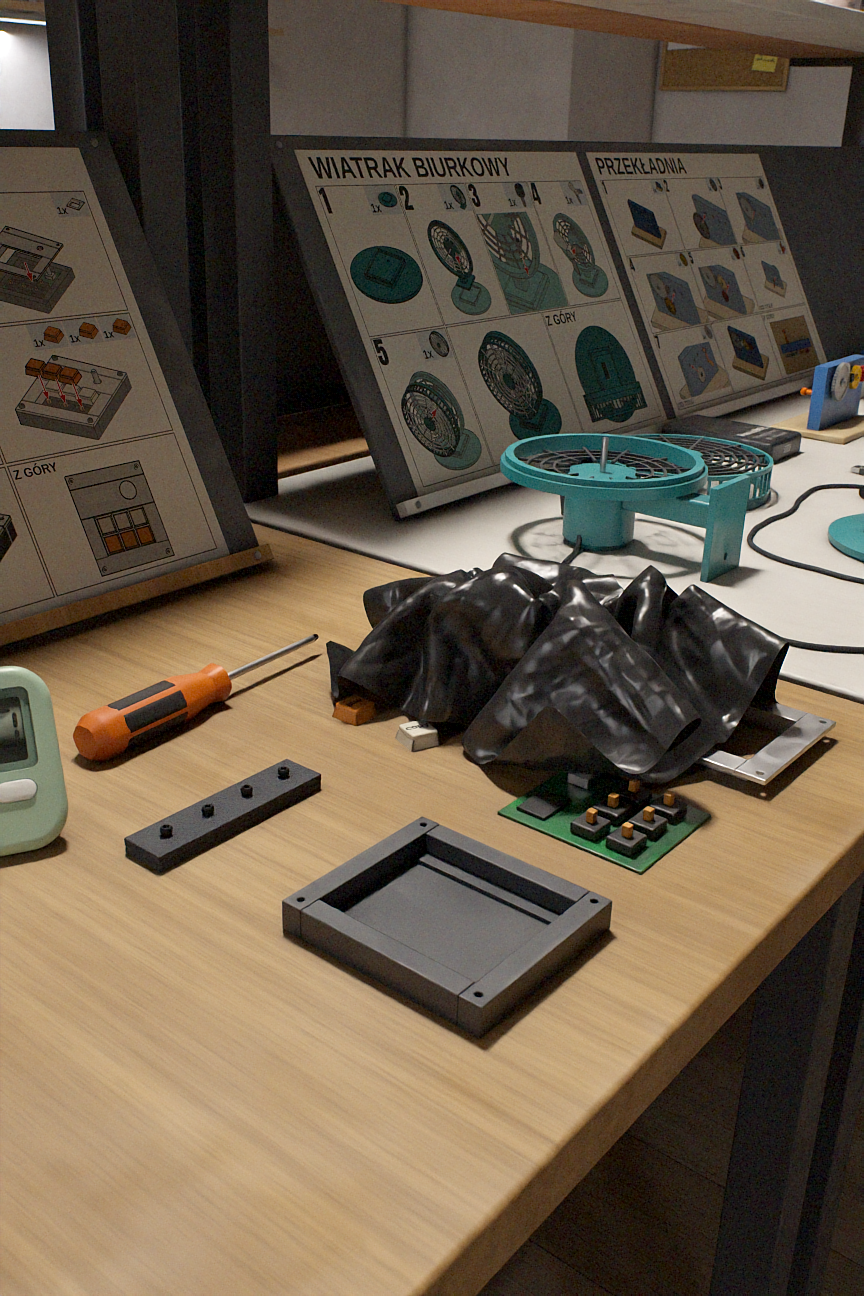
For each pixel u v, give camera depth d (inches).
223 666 29.00
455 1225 14.40
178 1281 13.60
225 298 39.18
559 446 39.96
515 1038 17.39
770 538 39.48
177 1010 17.74
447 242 44.40
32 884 20.55
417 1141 15.57
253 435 40.83
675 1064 18.08
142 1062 16.74
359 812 23.00
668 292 54.82
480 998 17.32
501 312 45.83
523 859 21.67
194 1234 14.18
